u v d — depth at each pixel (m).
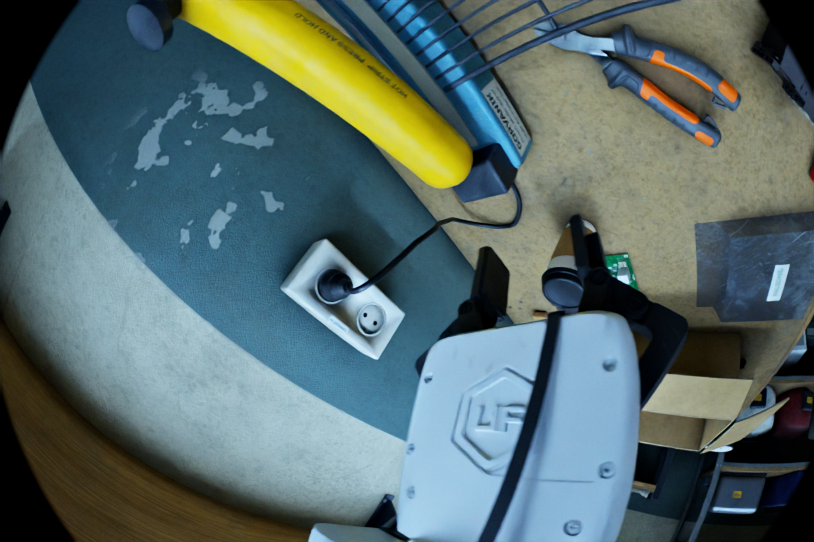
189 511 0.183
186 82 0.233
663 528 0.655
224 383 0.284
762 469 0.291
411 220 0.475
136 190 0.212
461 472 0.088
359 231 0.413
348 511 0.379
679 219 0.232
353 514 0.385
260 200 0.320
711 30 0.074
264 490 0.296
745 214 0.159
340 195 0.393
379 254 0.435
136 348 0.212
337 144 0.387
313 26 0.133
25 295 0.090
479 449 0.091
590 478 0.060
